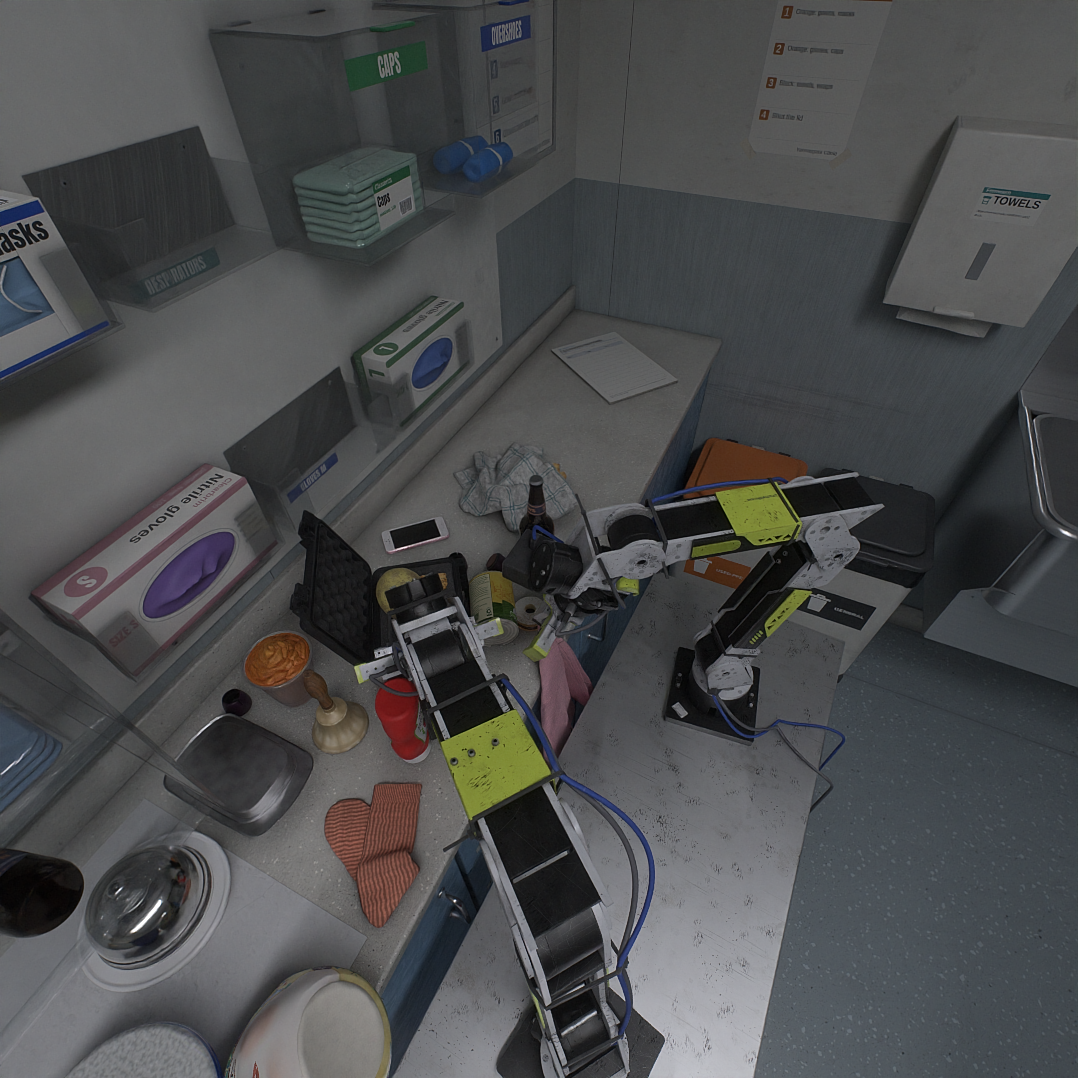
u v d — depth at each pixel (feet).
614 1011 1.883
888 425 5.344
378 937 2.272
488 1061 2.220
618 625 5.455
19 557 1.991
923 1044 4.290
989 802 5.453
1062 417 4.420
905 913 4.851
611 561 2.080
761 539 2.124
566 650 3.109
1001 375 4.689
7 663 2.063
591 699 3.241
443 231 3.559
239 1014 2.112
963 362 4.743
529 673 3.059
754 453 5.756
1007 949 4.680
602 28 4.298
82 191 1.828
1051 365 4.486
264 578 3.150
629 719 3.160
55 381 1.924
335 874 2.422
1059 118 3.623
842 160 4.209
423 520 3.836
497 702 1.687
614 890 2.607
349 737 2.772
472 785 1.476
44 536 2.043
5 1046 2.055
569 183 5.009
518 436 4.448
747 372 5.583
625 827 2.787
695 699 3.112
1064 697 6.178
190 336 2.300
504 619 3.015
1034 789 5.532
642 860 2.689
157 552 2.191
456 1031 2.280
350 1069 1.736
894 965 4.612
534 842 1.361
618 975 1.512
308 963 2.214
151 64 1.890
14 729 1.484
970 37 3.557
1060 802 5.450
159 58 1.906
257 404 2.698
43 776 2.317
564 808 1.401
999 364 4.644
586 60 4.471
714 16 3.991
